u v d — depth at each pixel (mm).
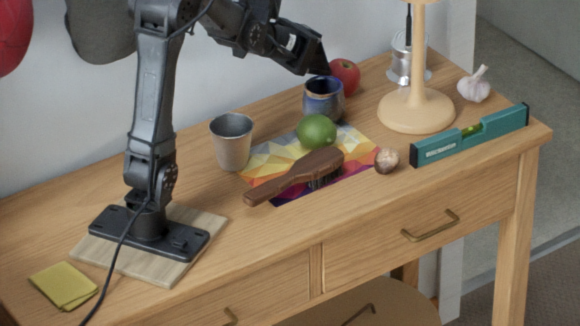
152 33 2219
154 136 2258
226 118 2537
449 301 3340
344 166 2537
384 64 2800
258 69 2702
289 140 2604
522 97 4124
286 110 2682
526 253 2763
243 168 2537
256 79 2711
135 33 2238
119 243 2258
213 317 2370
